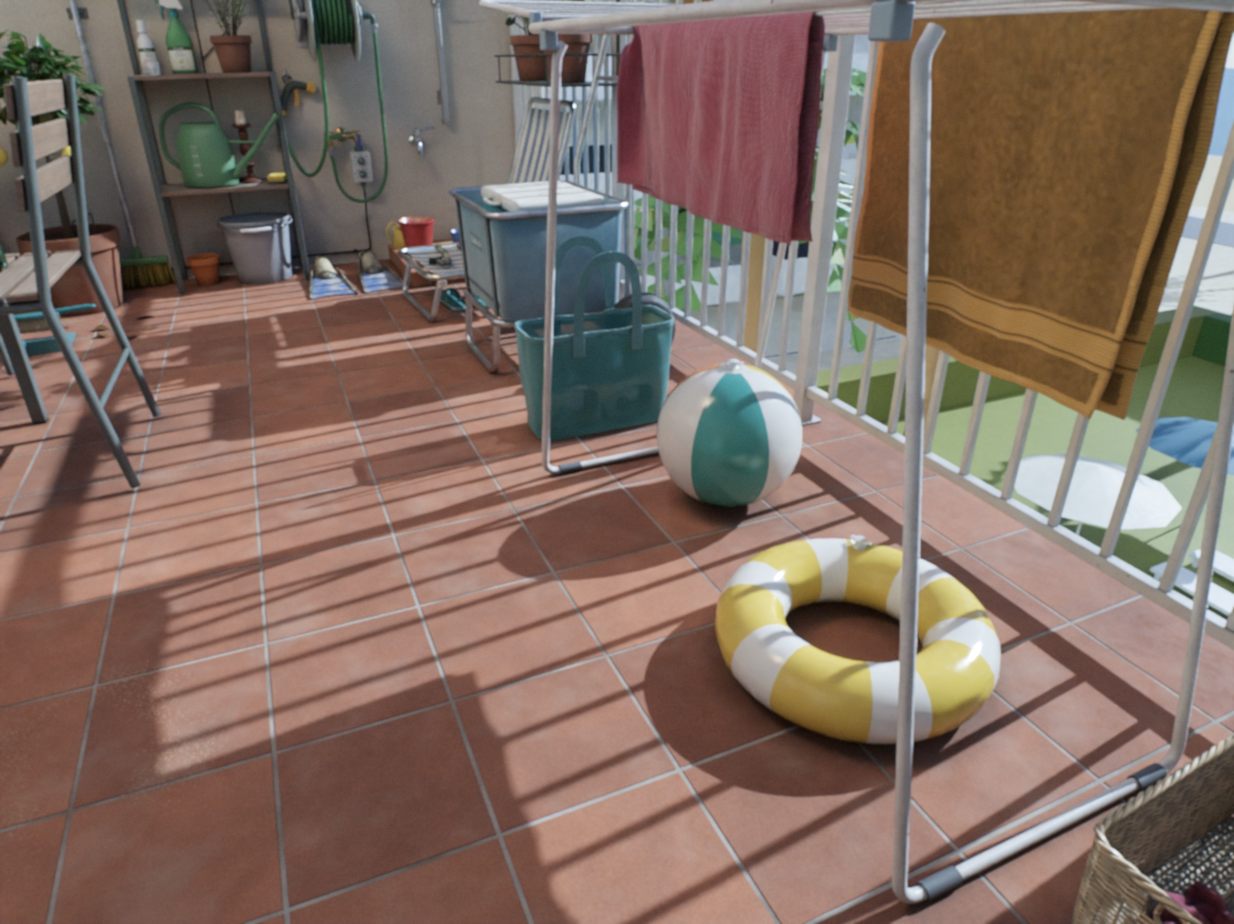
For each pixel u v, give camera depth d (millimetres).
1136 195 849
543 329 1983
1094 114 865
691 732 1117
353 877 916
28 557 1509
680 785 1035
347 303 3075
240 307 3037
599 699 1175
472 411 2131
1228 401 898
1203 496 1147
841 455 1891
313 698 1176
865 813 994
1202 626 978
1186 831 923
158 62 2926
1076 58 877
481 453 1906
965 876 898
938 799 1011
